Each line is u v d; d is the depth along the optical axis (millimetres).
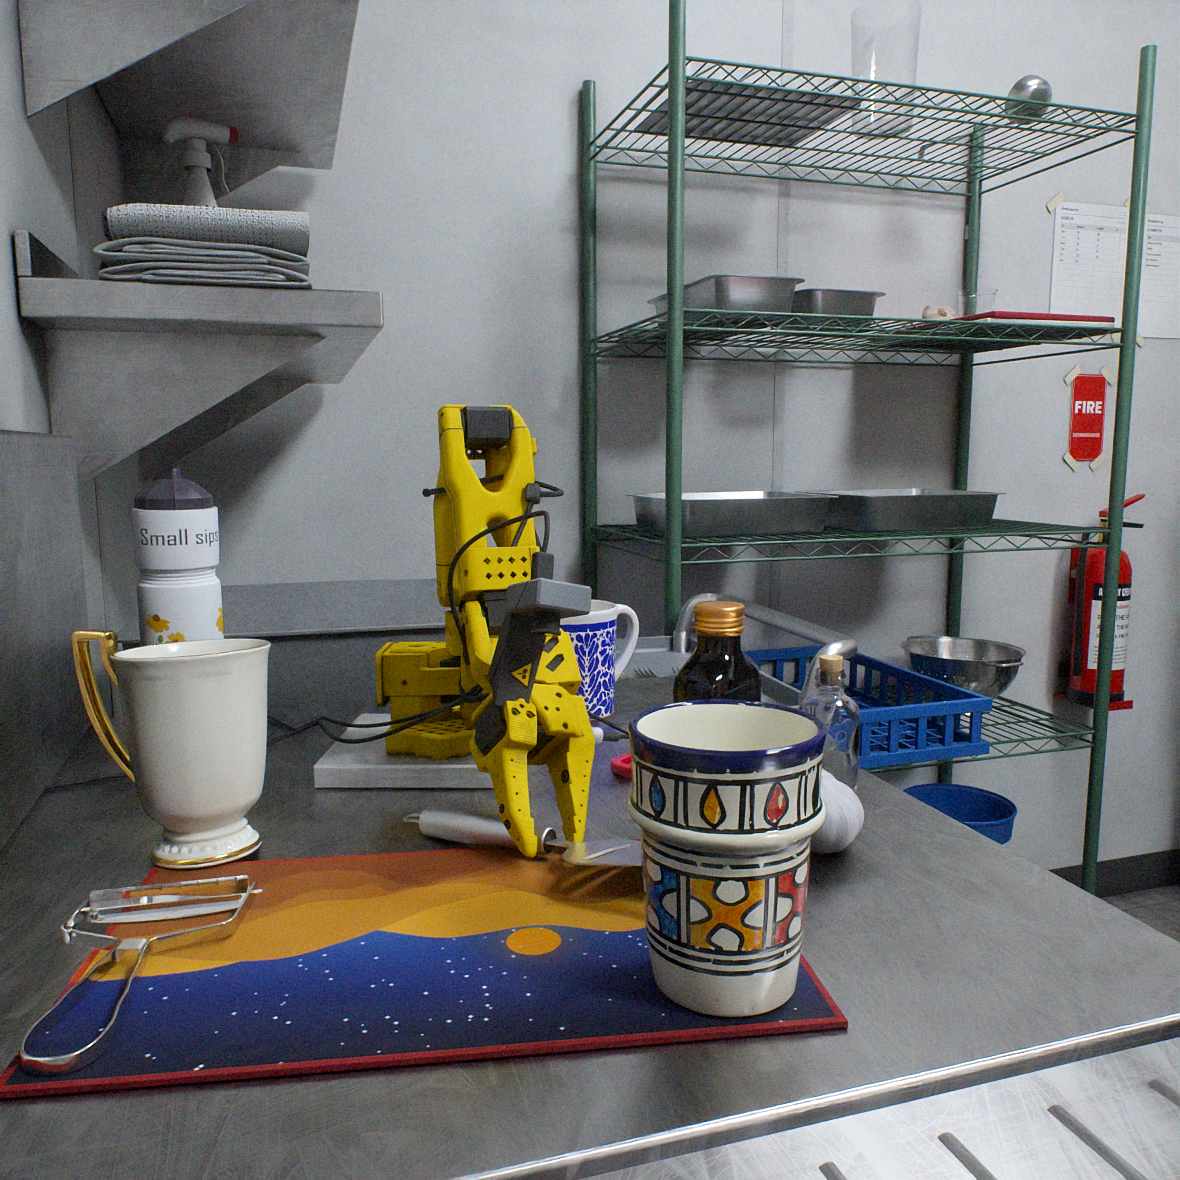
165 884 484
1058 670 2336
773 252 1971
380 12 1690
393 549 1824
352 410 1768
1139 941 460
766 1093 352
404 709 712
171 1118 340
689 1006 397
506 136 1783
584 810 562
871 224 2028
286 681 961
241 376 991
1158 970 434
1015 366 2182
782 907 387
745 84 1439
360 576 1812
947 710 1634
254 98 1311
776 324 1624
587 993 413
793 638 2106
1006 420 2194
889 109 2004
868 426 2090
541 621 538
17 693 615
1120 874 2484
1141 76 1648
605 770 712
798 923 398
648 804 390
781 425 2027
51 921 484
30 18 895
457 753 687
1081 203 2172
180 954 446
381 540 1815
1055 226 2160
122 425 964
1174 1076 366
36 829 604
